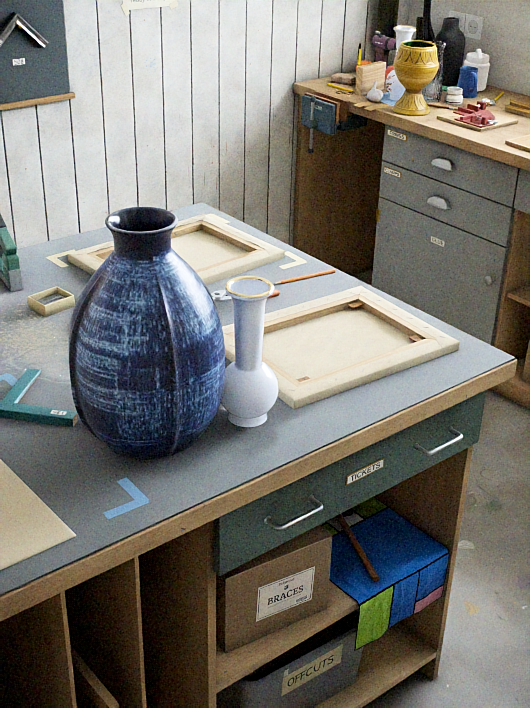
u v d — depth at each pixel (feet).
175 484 4.964
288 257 7.499
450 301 11.388
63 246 7.587
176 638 5.941
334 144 13.012
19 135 10.209
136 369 4.718
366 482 5.862
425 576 6.944
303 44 12.129
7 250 6.726
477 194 10.598
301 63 12.230
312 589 6.315
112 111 10.796
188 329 4.776
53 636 5.026
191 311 4.794
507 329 11.118
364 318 6.603
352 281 7.145
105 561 4.564
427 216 11.284
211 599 5.462
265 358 5.999
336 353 6.183
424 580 6.957
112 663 5.689
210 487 4.949
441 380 5.931
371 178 13.736
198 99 11.461
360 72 11.669
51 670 5.231
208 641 5.602
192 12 10.937
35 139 10.343
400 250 11.793
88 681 5.518
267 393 5.313
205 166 11.923
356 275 14.320
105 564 4.572
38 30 9.823
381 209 11.842
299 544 6.111
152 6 10.581
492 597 8.510
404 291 11.950
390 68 12.058
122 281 4.716
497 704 7.490
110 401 4.816
